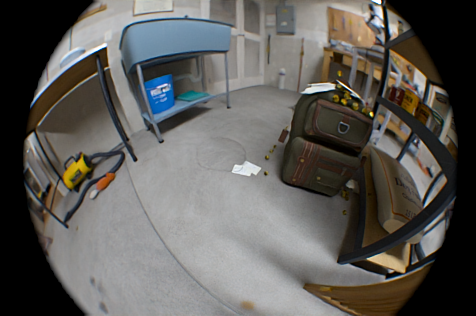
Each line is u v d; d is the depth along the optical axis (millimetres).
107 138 732
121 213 392
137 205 439
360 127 247
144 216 406
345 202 435
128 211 408
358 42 709
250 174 581
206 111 1197
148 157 689
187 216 428
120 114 768
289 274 270
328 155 352
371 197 309
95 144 628
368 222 244
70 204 297
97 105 519
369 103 1164
